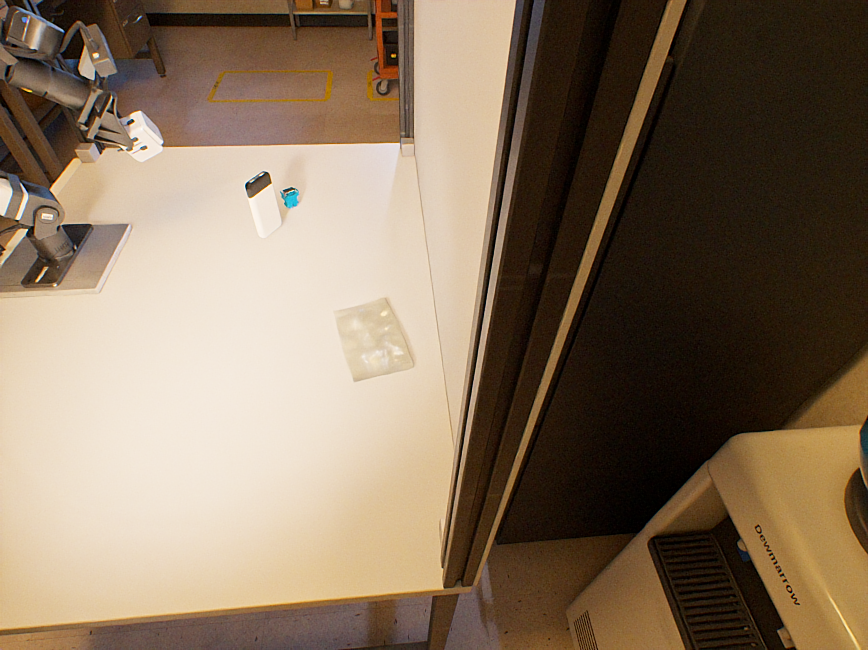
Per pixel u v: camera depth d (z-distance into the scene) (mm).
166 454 762
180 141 3072
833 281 683
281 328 944
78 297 985
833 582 522
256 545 674
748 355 800
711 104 475
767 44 438
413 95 1310
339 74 3847
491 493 425
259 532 686
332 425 804
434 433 799
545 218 223
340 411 822
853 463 616
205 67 3867
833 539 552
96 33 874
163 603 624
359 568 658
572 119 189
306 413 818
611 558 1462
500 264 230
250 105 3438
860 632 491
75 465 745
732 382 857
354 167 1348
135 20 3276
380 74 3472
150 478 735
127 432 785
